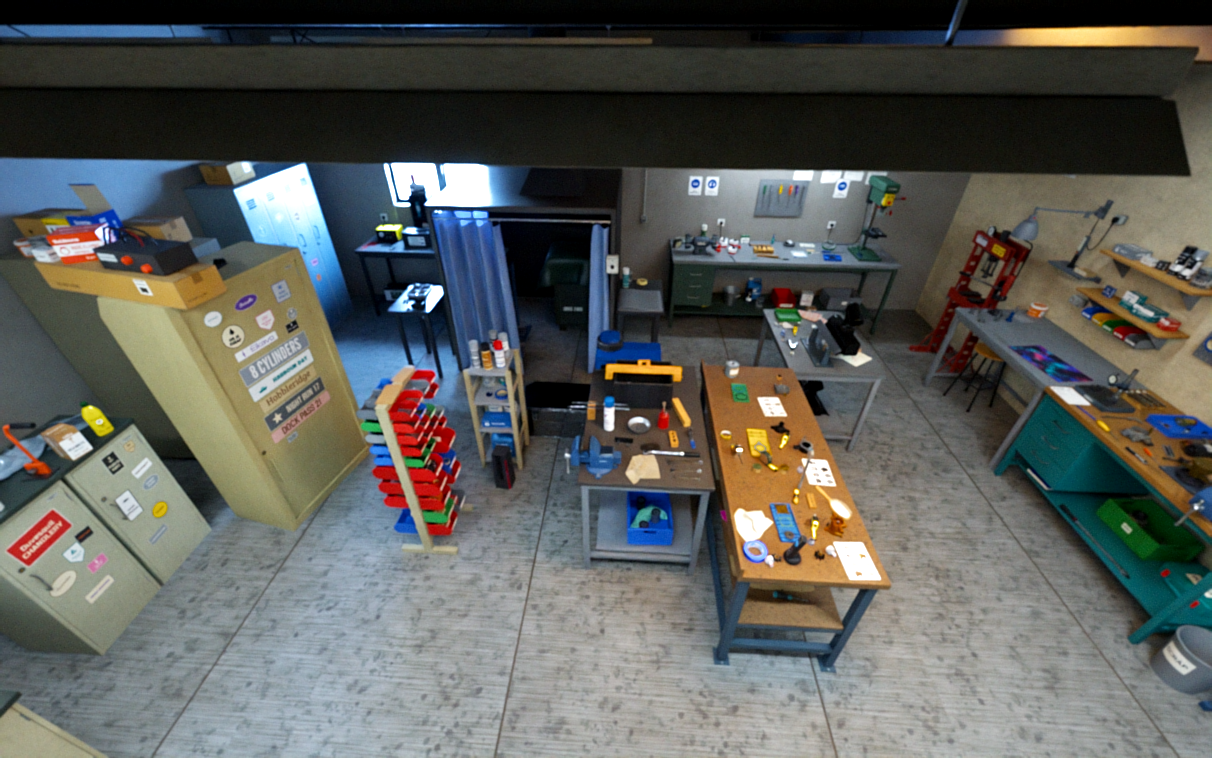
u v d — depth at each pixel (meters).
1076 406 3.433
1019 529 3.676
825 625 2.625
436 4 2.517
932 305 6.238
